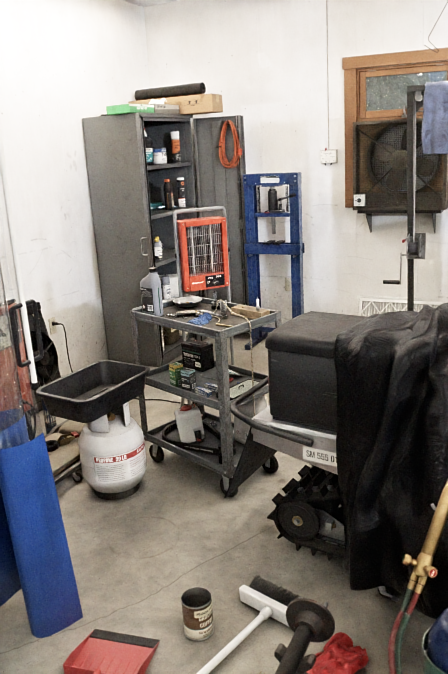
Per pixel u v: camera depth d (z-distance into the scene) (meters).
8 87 3.758
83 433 2.890
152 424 3.733
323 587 2.271
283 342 2.127
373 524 1.917
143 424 3.193
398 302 4.760
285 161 4.869
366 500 1.914
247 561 2.443
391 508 1.886
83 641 2.045
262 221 5.094
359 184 4.689
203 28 4.837
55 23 4.081
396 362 1.848
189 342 3.235
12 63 3.770
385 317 2.083
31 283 4.086
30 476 1.839
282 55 4.642
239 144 4.778
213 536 2.616
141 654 2.001
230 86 4.881
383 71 4.380
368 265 4.826
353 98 4.499
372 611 2.135
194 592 2.111
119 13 4.707
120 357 4.847
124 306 4.691
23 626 2.153
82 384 2.979
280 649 1.544
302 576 2.337
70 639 2.085
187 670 1.933
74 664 1.917
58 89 4.166
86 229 4.565
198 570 2.406
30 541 1.883
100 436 2.832
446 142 3.143
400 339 1.919
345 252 4.874
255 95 4.818
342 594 2.228
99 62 4.540
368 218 4.604
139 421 3.785
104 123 4.316
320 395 2.109
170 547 2.558
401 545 1.850
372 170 4.616
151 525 2.718
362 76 4.450
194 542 2.582
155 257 4.703
